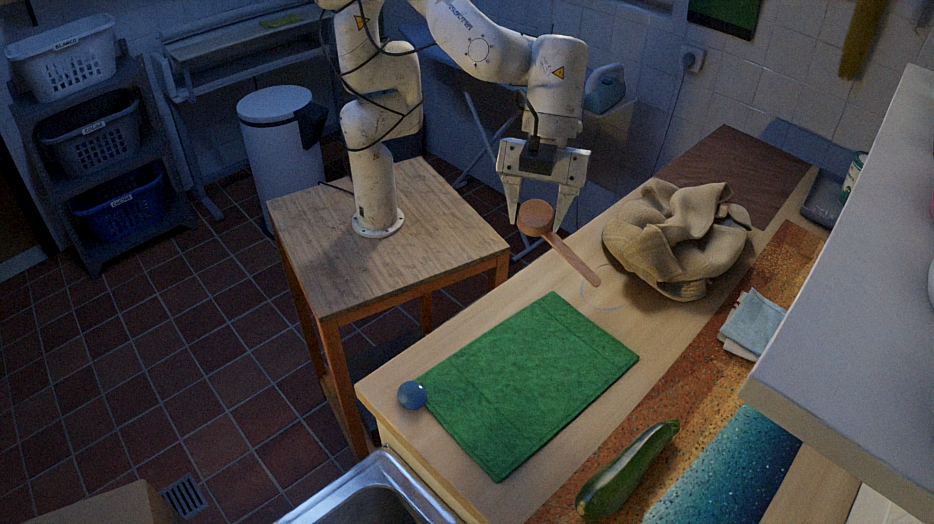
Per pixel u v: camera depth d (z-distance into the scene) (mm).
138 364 1934
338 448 1701
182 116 2664
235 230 2612
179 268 2385
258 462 1645
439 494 702
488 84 2557
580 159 671
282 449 1689
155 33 2330
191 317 2144
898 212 361
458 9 650
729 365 760
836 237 334
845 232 339
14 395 1755
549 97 653
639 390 733
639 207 1014
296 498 1553
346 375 1149
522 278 916
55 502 1438
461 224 1233
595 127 2189
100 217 2242
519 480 630
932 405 220
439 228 1221
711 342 797
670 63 1786
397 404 718
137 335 2053
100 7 2066
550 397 723
